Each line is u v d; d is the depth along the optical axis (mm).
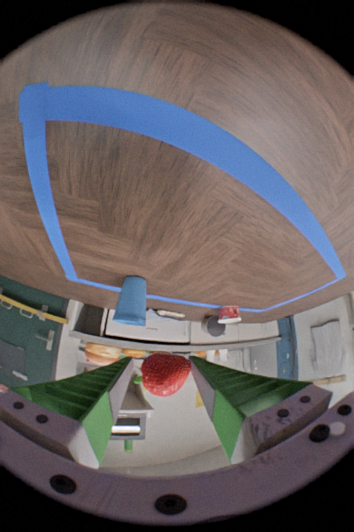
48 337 915
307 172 89
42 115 56
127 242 215
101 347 694
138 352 870
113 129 84
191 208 156
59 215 166
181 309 563
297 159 83
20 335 788
